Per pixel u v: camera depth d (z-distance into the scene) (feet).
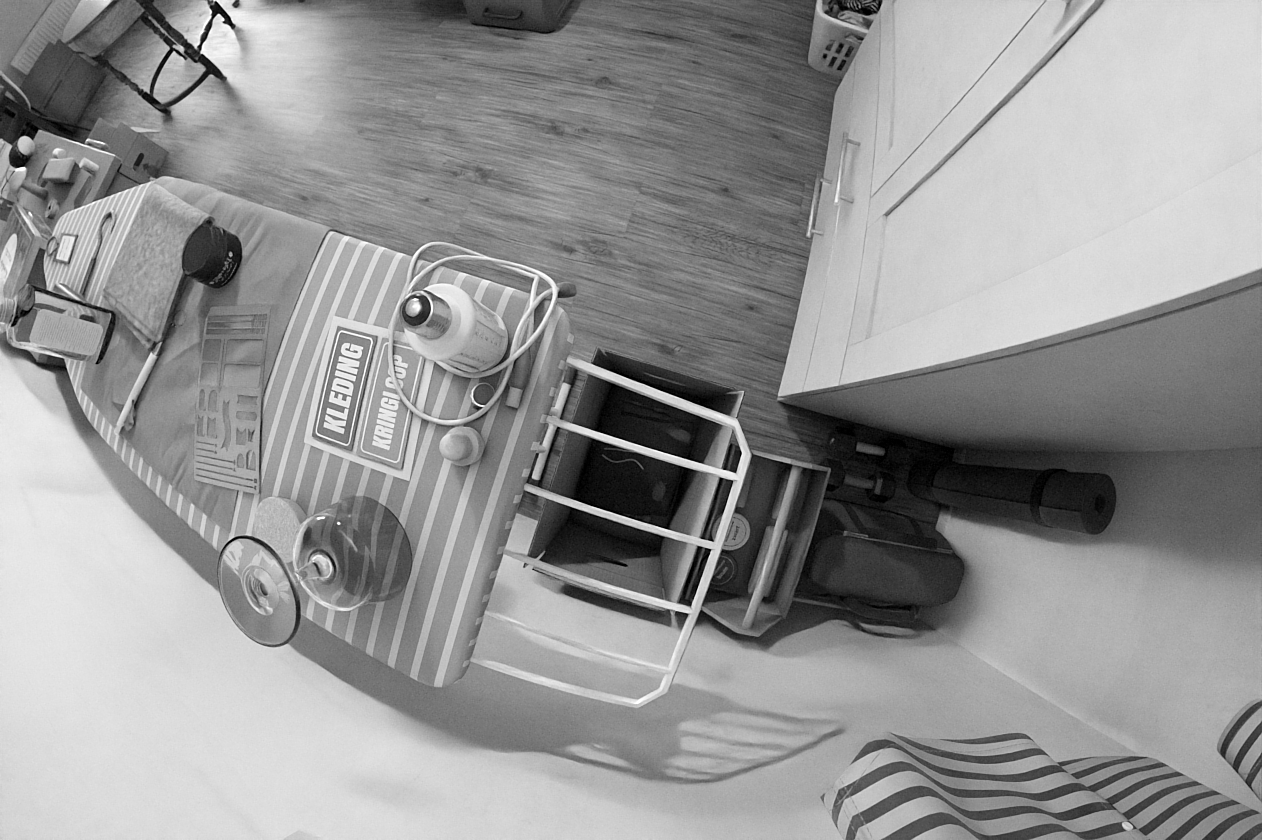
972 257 1.440
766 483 2.923
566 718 1.232
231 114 4.941
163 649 0.668
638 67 4.747
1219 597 0.810
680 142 4.477
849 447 3.469
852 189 3.089
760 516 2.866
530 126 4.577
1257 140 0.347
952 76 1.760
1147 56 0.632
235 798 0.409
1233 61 0.376
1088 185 0.874
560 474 2.579
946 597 2.643
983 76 1.471
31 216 1.372
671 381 3.263
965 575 2.815
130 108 5.306
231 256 1.168
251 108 4.932
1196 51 0.473
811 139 4.468
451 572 0.994
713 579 2.685
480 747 0.953
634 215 4.281
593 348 3.976
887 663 2.137
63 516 0.780
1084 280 0.832
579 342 3.992
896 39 2.717
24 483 0.726
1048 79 1.070
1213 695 0.571
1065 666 1.510
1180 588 1.052
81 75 5.130
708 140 4.477
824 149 4.435
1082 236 0.883
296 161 4.624
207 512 1.013
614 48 4.834
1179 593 1.044
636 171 4.401
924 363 1.568
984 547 2.750
